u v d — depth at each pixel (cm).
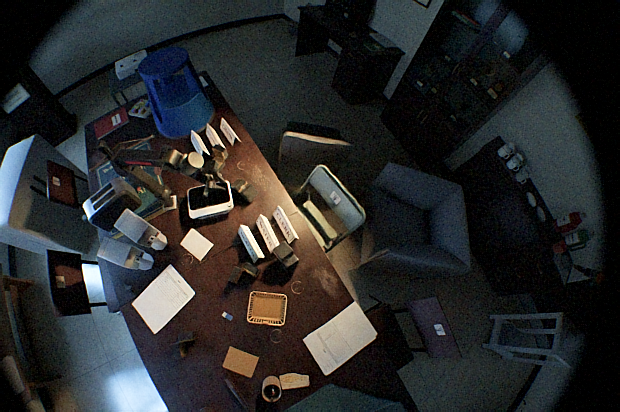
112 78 131.0
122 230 79.2
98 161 112.9
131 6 182.3
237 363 89.6
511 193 136.0
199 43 271.1
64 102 217.8
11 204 84.8
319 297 102.8
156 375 83.6
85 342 141.0
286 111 234.3
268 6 285.6
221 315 95.8
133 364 142.9
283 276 104.2
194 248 103.1
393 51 185.8
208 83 140.3
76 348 137.8
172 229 105.4
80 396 124.9
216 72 248.3
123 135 120.3
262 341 94.2
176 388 83.1
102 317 150.2
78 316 146.6
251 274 102.6
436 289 188.0
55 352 132.2
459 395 157.4
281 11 304.4
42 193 114.0
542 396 128.8
